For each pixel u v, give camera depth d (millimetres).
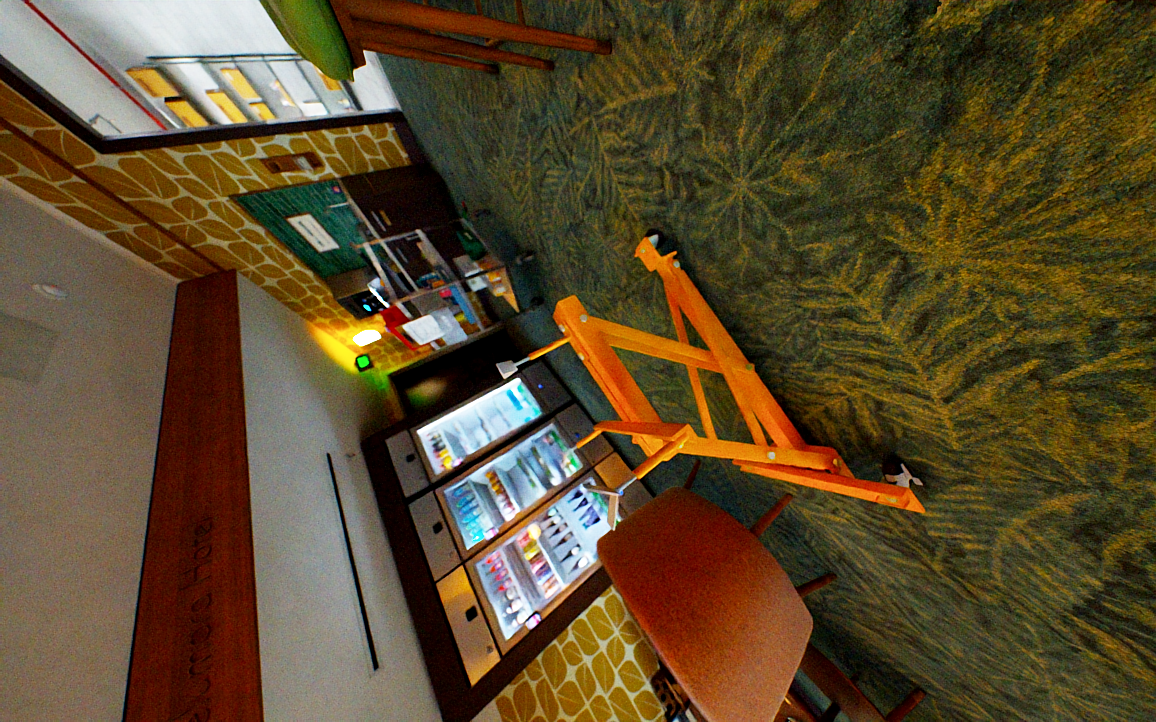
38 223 1876
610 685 2493
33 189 1896
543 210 1408
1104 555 461
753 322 765
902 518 721
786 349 728
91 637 1149
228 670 1184
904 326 510
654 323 1153
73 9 3020
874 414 637
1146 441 372
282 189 2558
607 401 2319
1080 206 324
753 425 679
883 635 1042
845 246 517
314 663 1398
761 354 801
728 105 545
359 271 3337
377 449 2794
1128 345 346
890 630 994
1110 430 390
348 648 1587
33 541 1161
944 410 529
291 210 2691
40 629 1065
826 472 795
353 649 1608
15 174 1826
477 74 1221
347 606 1730
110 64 3327
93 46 3205
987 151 352
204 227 2456
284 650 1322
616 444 2903
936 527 662
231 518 1509
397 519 2441
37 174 1867
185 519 1497
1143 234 304
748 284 716
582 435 2968
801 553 1191
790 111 478
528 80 974
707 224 718
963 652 792
